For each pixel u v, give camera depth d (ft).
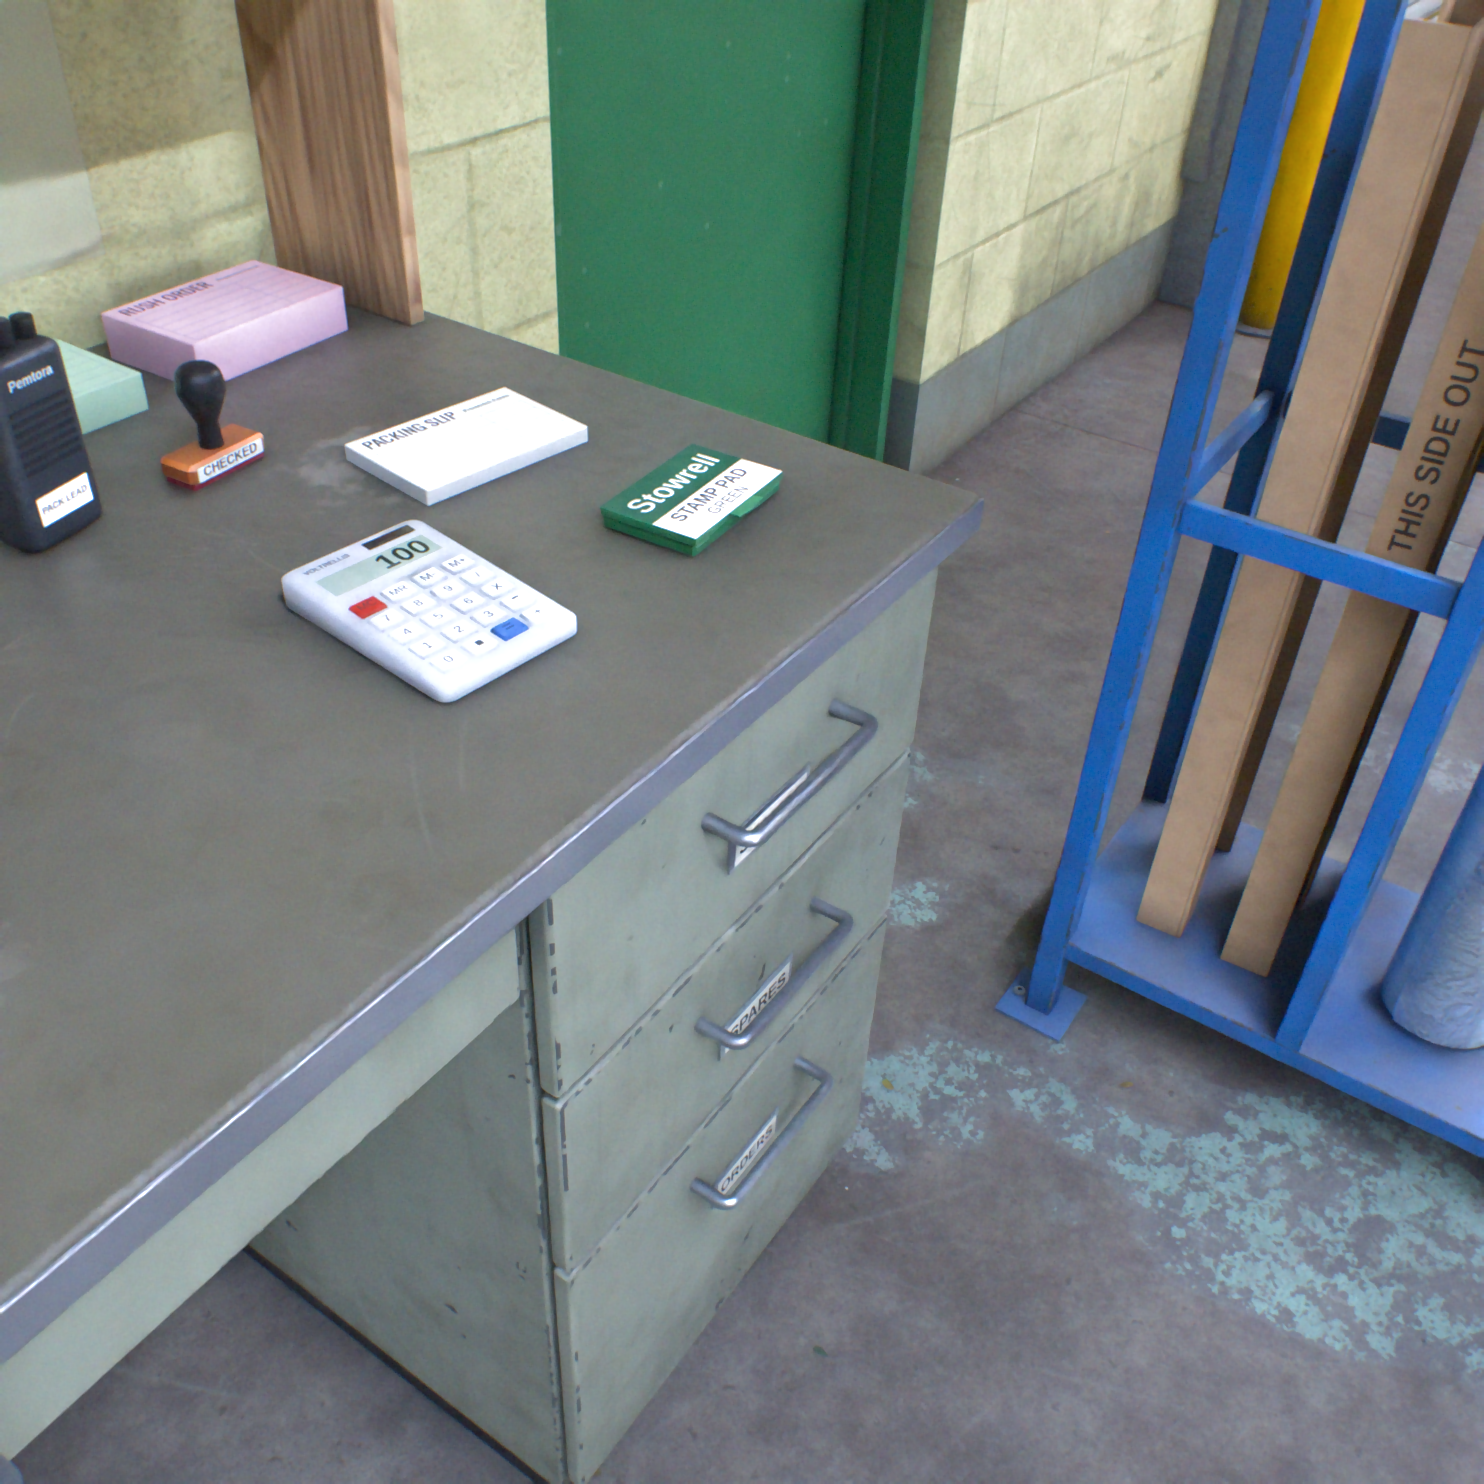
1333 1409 4.035
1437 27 3.227
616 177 5.844
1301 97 9.858
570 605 2.677
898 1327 4.182
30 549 2.733
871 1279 4.303
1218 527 3.869
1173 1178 4.637
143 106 3.544
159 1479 3.754
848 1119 4.290
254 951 1.939
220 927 1.972
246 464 3.071
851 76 7.057
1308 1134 4.800
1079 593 7.584
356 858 2.095
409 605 2.544
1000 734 6.545
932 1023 5.128
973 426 8.979
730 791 2.691
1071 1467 3.874
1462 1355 4.182
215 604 2.630
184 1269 1.838
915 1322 4.197
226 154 3.791
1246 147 3.340
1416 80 3.300
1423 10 14.154
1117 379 9.932
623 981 2.613
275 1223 3.848
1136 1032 5.133
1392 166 3.416
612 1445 3.576
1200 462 4.095
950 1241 4.418
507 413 3.249
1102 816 4.604
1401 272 3.581
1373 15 3.876
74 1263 1.591
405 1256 3.394
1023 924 5.554
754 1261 4.020
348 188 3.621
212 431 2.984
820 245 7.423
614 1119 2.816
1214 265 3.515
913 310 7.853
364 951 1.947
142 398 3.253
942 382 8.313
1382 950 4.967
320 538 2.839
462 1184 2.987
